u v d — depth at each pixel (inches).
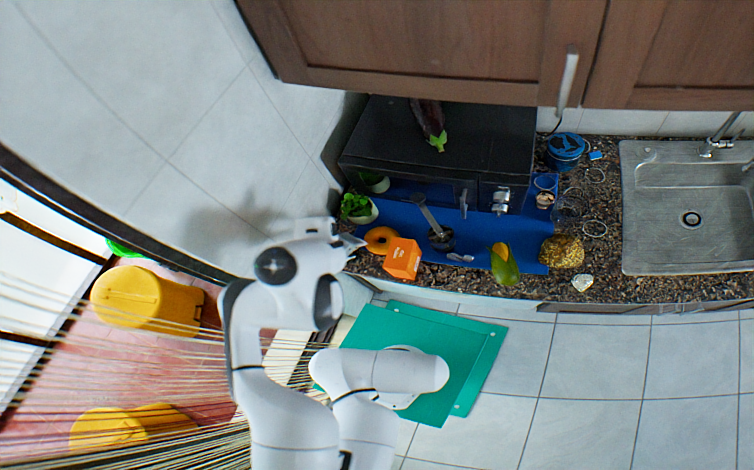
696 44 19.75
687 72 21.19
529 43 22.73
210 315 52.79
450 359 27.81
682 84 21.90
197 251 21.72
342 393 17.05
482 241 36.06
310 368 19.97
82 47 16.06
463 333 30.52
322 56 28.11
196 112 23.18
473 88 26.10
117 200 16.90
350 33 25.77
